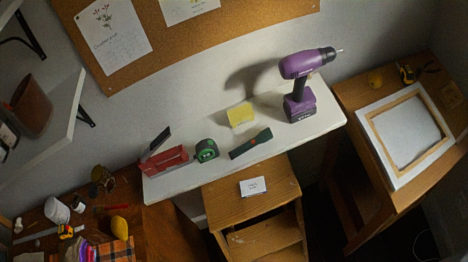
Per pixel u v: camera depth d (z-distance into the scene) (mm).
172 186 772
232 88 838
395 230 1331
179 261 1003
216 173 768
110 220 789
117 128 790
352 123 839
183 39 633
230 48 719
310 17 712
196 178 771
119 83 655
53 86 568
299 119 794
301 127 793
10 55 417
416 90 819
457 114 734
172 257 944
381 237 1339
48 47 481
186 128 879
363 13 745
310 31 753
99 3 466
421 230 1266
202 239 1532
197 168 789
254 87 865
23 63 461
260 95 891
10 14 255
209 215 1006
